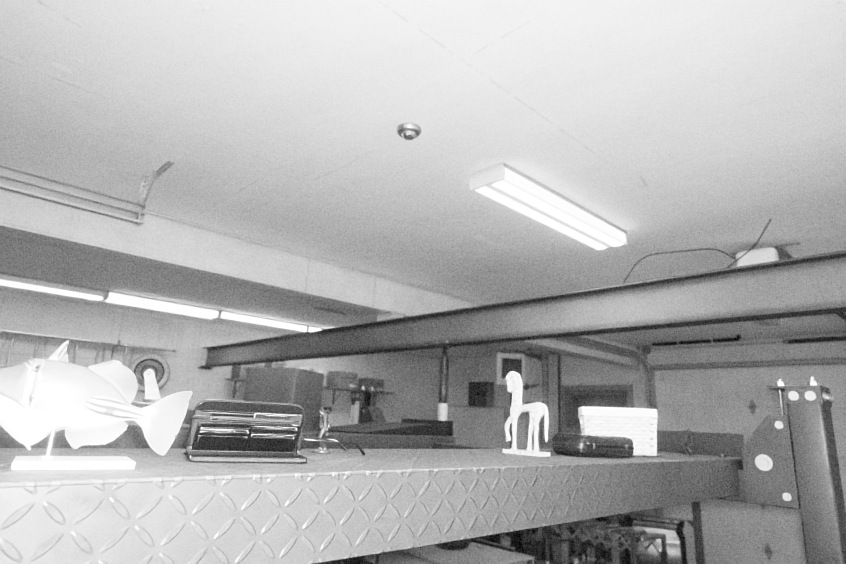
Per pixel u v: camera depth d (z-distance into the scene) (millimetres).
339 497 763
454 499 915
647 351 7575
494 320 3924
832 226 3135
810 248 3513
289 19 1701
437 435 2953
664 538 5273
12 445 1677
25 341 6114
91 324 6592
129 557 575
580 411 1807
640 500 1356
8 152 2706
